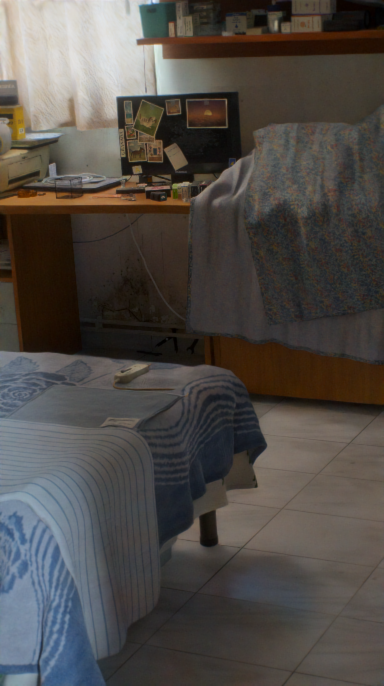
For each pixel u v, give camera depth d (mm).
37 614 3042
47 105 5714
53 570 2997
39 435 3424
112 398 3674
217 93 5321
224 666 3306
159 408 3562
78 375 3911
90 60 5578
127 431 3396
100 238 5945
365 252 4816
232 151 5370
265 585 3711
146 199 5250
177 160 5432
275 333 5101
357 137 4916
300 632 3446
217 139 5372
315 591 3658
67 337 5940
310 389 5106
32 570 3001
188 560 3893
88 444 3320
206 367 3864
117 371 3921
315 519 4115
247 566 3831
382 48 5157
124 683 3258
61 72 5709
